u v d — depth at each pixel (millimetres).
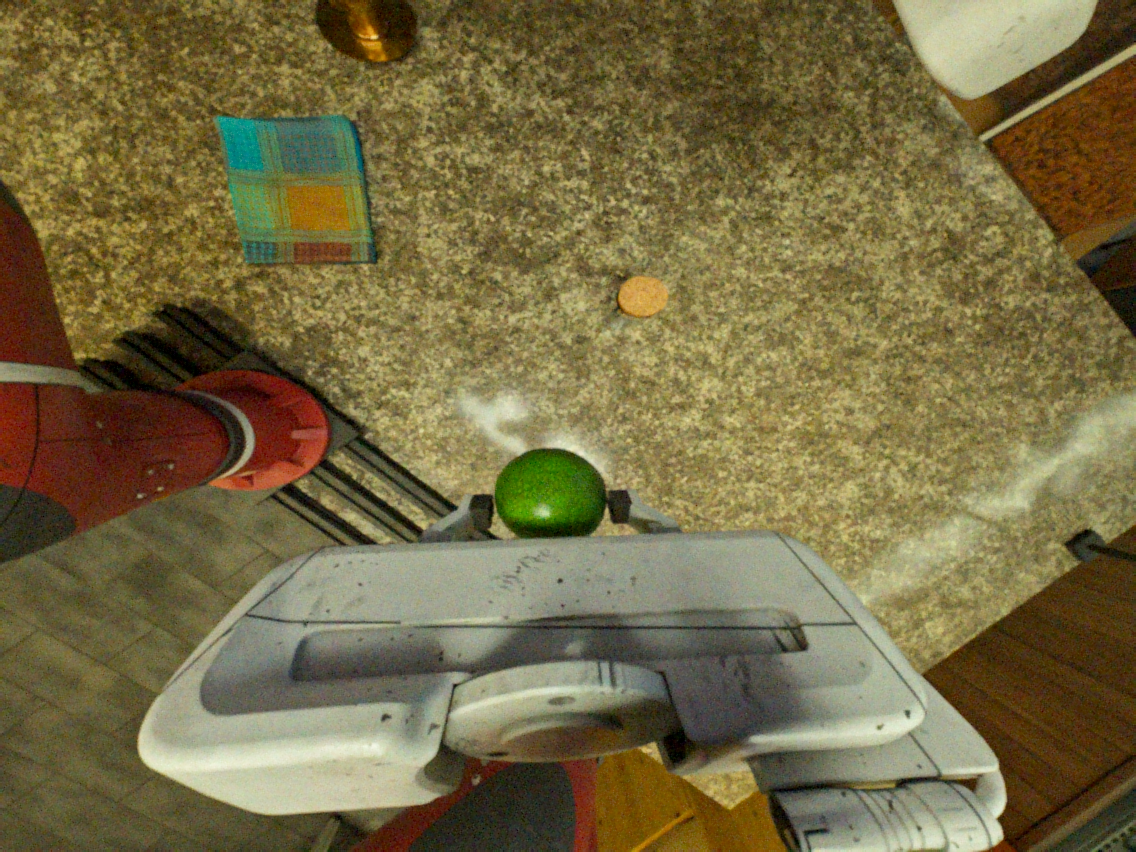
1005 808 1067
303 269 475
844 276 545
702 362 541
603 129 489
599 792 1138
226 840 1525
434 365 505
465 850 208
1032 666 1283
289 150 446
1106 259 1580
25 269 172
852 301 551
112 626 1375
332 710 72
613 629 101
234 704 77
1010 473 615
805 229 531
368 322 490
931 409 586
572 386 527
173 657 1411
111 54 428
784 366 554
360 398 501
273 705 76
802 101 508
